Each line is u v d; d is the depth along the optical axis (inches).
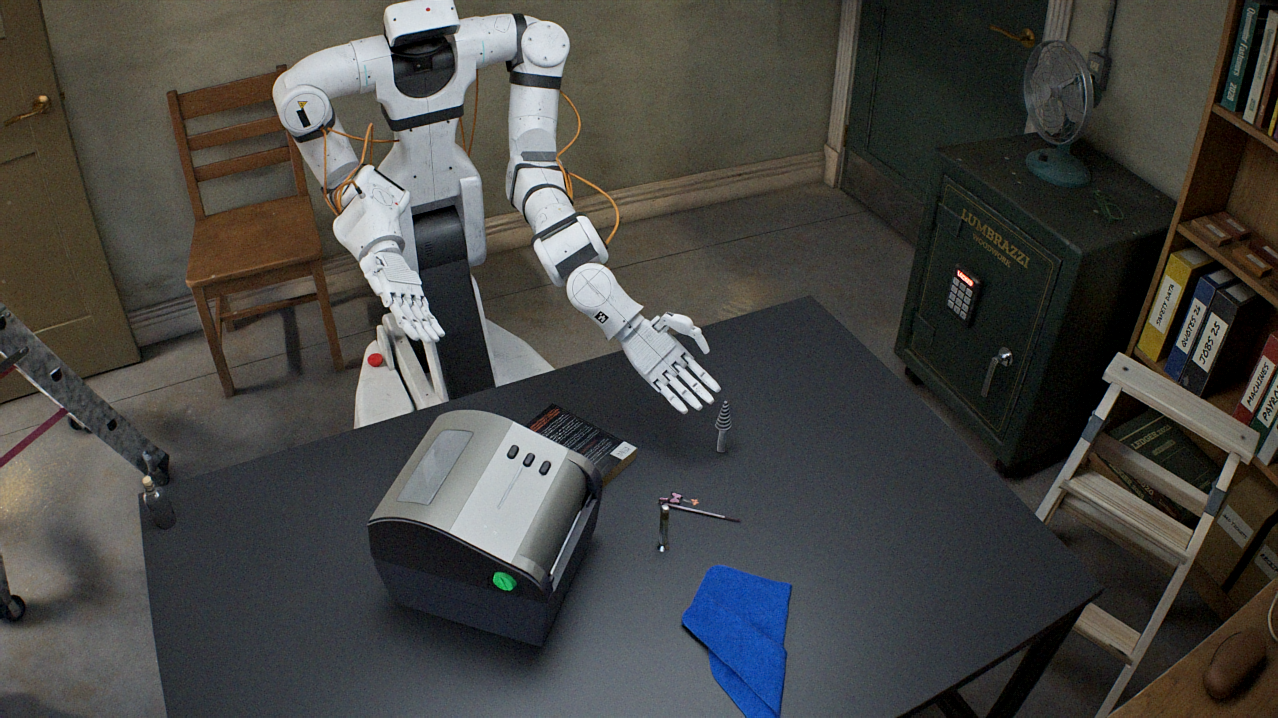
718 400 63.13
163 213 106.80
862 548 52.74
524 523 45.41
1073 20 90.10
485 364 78.11
